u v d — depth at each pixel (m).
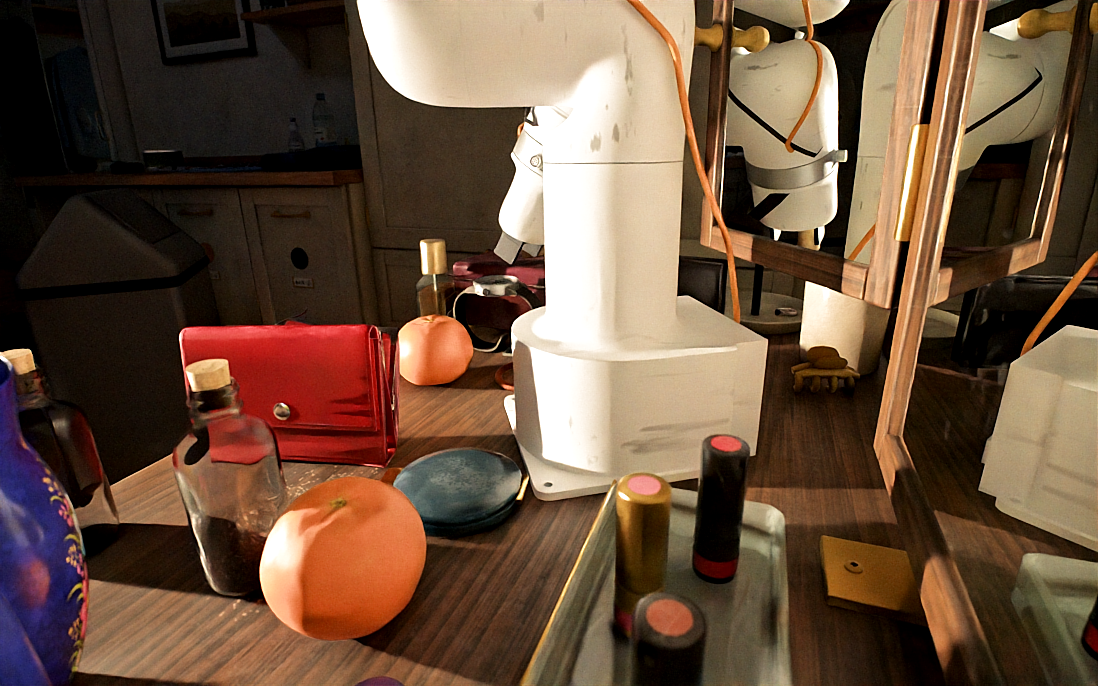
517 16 0.260
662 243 0.304
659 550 0.199
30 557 0.157
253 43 2.270
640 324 0.311
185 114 2.532
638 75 0.270
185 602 0.236
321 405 0.329
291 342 0.322
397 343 0.355
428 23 0.260
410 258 1.655
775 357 0.499
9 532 0.153
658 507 0.192
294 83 2.273
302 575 0.195
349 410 0.328
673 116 0.285
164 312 1.483
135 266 1.430
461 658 0.209
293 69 2.255
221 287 1.874
